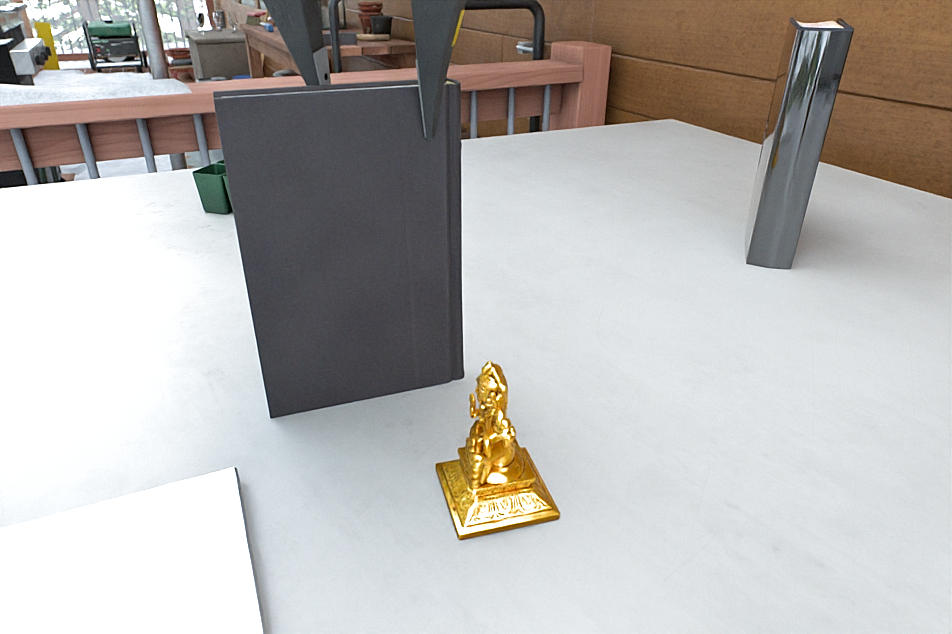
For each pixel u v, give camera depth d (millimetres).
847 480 406
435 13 344
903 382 504
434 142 409
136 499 372
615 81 1622
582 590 333
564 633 311
